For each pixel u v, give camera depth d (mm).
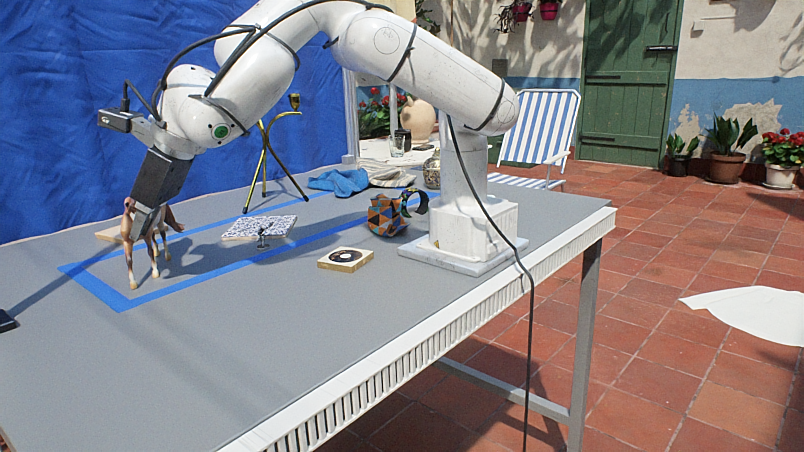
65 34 1055
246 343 654
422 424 1704
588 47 5168
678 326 2236
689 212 3721
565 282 2690
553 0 5086
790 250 2993
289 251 955
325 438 549
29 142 1041
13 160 1033
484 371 1972
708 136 4657
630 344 2115
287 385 568
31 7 1010
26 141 1037
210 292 799
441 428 1683
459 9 5732
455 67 679
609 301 2477
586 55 5190
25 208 1064
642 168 5074
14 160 1033
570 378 1913
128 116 701
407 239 996
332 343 647
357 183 1358
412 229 1050
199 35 1271
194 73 666
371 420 1731
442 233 869
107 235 1040
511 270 849
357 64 676
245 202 1286
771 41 4177
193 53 1272
